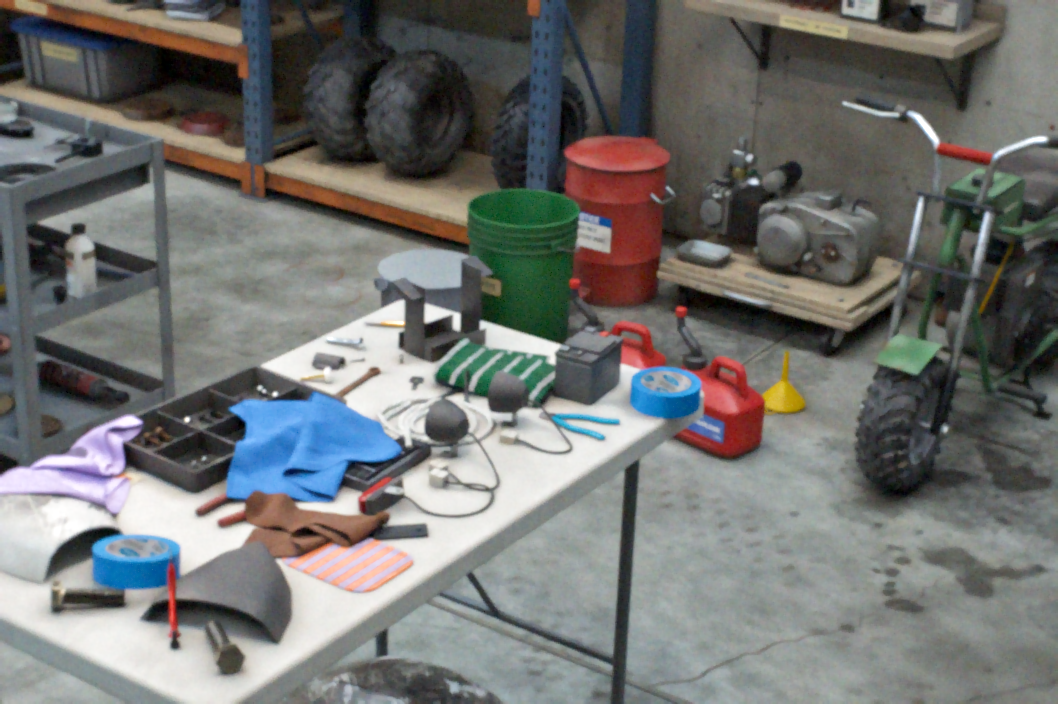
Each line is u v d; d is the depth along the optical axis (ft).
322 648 7.935
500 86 20.258
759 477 14.782
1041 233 16.233
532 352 10.734
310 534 8.711
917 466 14.505
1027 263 15.205
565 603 12.976
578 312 17.674
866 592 13.259
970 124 17.370
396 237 19.291
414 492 9.166
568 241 16.479
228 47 19.750
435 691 10.986
